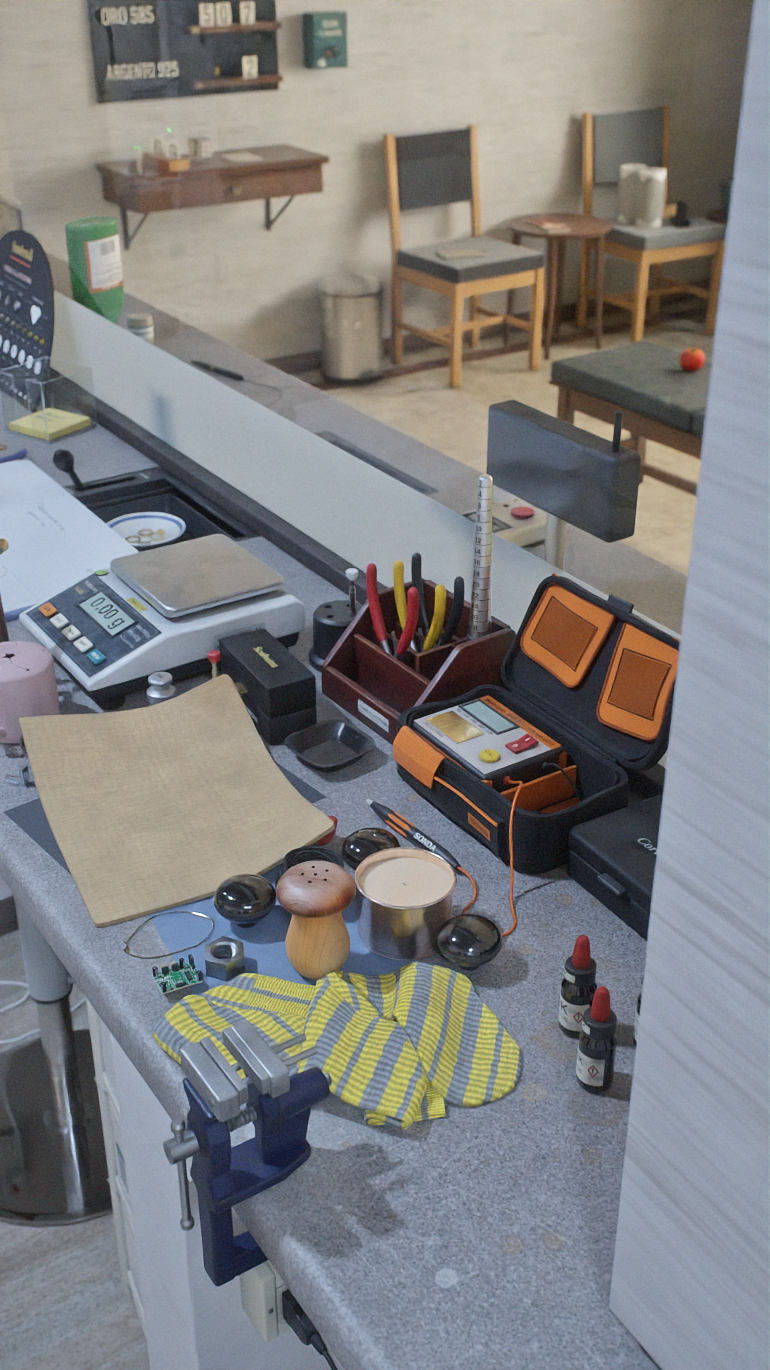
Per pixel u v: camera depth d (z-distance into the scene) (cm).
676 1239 74.8
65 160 496.9
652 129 616.9
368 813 130.3
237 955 110.6
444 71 562.8
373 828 121.8
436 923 111.7
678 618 164.5
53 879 121.8
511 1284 87.0
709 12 621.2
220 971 110.2
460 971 111.5
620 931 115.8
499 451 156.3
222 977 110.4
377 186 567.2
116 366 216.7
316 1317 87.9
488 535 135.3
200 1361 132.2
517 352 605.6
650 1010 71.3
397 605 145.3
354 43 537.5
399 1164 94.9
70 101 489.9
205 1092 87.6
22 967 264.7
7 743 140.5
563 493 148.9
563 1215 91.4
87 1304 202.8
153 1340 144.4
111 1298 203.6
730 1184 69.4
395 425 525.6
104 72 490.3
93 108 495.0
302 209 553.4
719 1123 68.8
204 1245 95.3
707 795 63.1
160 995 109.2
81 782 132.6
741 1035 65.6
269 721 139.1
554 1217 91.2
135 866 122.6
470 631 140.5
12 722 139.2
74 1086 226.2
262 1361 137.5
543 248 624.1
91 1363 194.9
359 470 164.5
